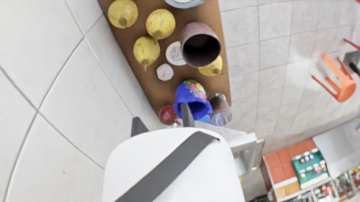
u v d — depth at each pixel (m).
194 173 0.069
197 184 0.066
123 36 0.487
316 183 2.309
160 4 0.436
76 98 0.271
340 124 2.789
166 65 0.549
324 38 1.423
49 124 0.197
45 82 0.205
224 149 0.084
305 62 1.624
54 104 0.216
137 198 0.054
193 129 0.089
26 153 0.147
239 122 2.194
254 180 4.057
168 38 0.509
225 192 0.066
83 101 0.290
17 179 0.123
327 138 2.755
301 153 2.773
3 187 0.103
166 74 0.546
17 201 0.112
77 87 0.280
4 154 0.118
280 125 2.386
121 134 0.404
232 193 0.067
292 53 1.536
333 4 1.163
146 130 0.126
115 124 0.388
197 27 0.403
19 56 0.161
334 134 2.744
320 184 2.252
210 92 0.673
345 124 2.771
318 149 2.567
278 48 1.490
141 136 0.088
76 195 0.204
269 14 1.258
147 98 0.664
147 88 0.630
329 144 2.662
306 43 1.461
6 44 0.140
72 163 0.220
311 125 2.558
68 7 0.280
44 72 0.205
